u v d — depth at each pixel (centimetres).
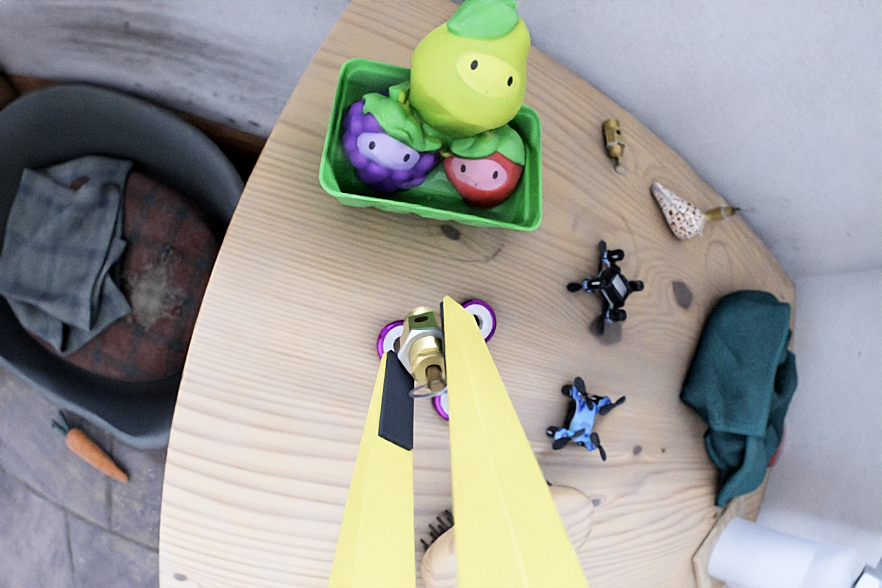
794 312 46.8
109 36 30.0
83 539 48.0
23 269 42.1
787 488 38.9
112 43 31.7
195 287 60.9
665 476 29.1
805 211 33.2
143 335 55.8
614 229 27.5
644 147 30.4
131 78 41.5
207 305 16.5
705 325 32.0
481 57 12.0
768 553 25.6
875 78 11.9
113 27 28.3
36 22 20.9
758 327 28.4
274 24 30.7
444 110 13.6
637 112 32.0
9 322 43.2
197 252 61.6
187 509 14.9
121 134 51.4
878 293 32.3
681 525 30.5
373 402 9.2
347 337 19.2
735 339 29.6
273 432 17.3
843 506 27.6
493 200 18.7
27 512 40.6
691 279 31.8
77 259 49.7
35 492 43.7
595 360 25.8
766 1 14.0
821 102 18.6
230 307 16.9
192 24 30.3
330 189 14.5
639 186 29.4
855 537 22.6
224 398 16.5
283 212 18.3
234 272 17.1
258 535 16.3
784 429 36.8
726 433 30.0
